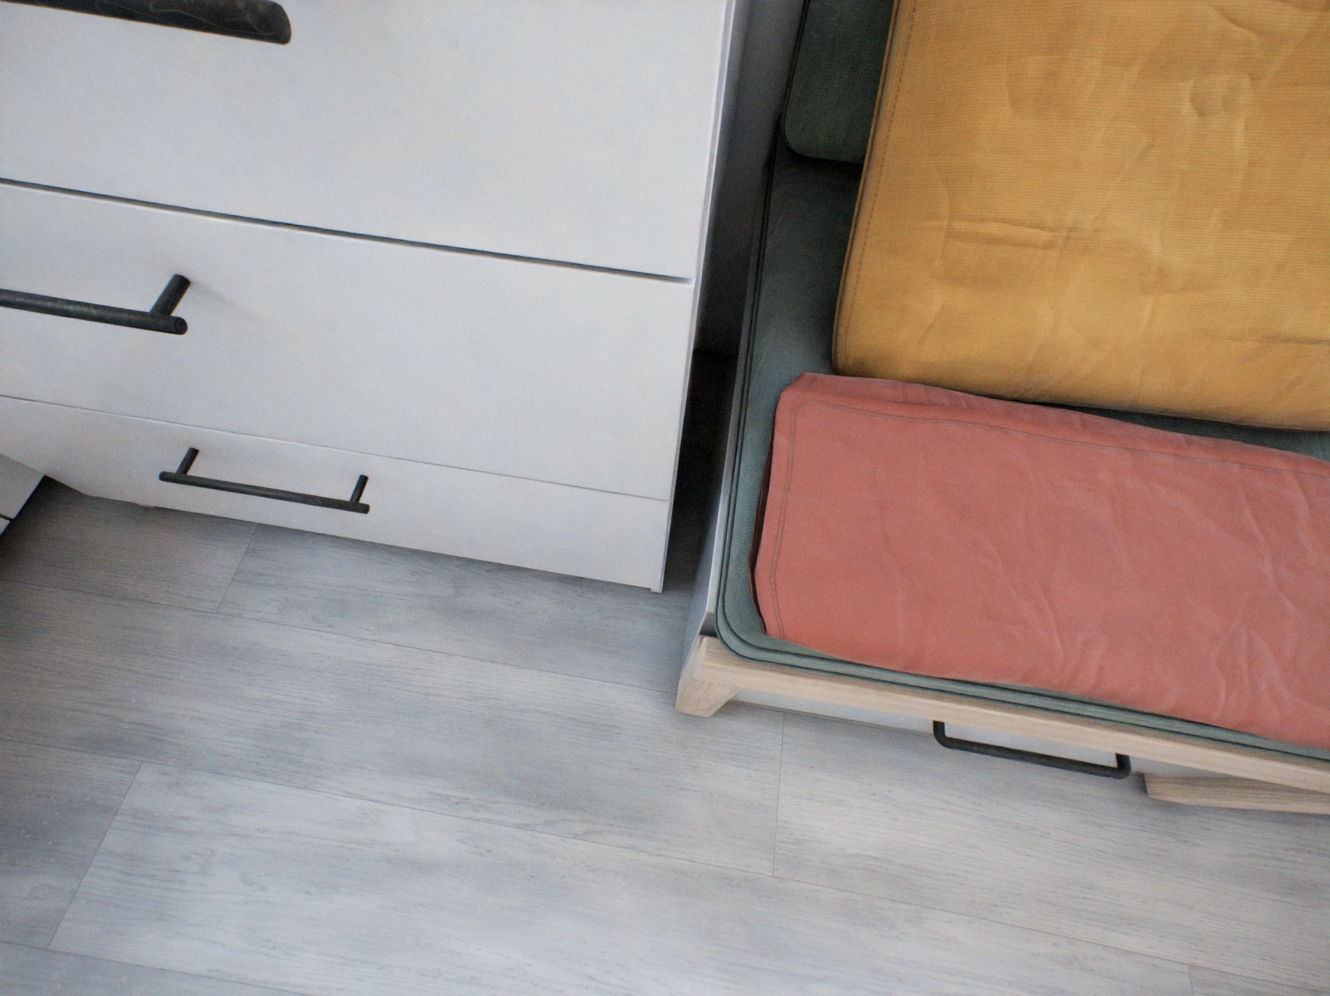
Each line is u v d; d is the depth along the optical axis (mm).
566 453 474
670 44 200
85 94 257
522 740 769
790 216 532
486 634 825
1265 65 330
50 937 683
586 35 202
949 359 416
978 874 716
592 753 764
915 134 375
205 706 782
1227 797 651
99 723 772
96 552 865
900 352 425
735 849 722
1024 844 729
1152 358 394
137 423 562
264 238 314
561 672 805
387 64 222
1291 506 386
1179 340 386
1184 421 439
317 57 224
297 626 825
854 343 434
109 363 466
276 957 675
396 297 338
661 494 512
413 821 730
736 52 324
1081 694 357
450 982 667
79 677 795
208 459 616
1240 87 336
